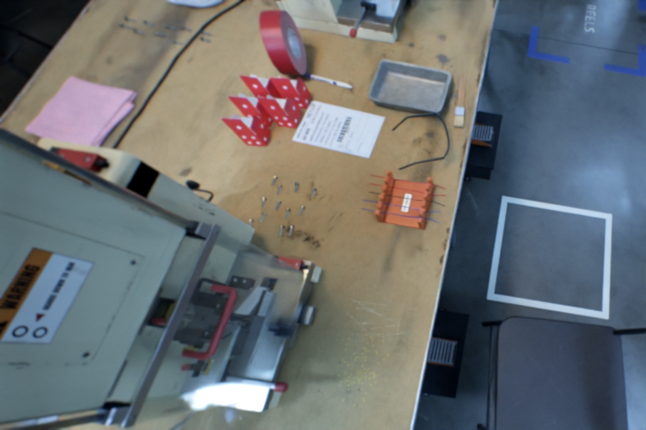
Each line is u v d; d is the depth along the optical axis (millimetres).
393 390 710
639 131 1904
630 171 1815
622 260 1648
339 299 764
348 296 767
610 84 2001
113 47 948
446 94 965
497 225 1668
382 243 812
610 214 1724
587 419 980
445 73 940
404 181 860
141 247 370
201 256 425
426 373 1320
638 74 2038
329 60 979
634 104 1964
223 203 820
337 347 731
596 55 2068
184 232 421
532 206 1713
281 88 851
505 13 2136
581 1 2213
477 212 1684
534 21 2129
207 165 850
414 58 1000
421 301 773
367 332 744
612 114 1931
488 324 1372
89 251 319
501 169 1771
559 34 2106
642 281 1620
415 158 892
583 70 2023
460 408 1396
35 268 281
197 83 927
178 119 887
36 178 275
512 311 1537
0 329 266
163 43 963
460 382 1428
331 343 733
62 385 318
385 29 971
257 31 998
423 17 1055
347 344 733
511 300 1552
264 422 677
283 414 684
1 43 1837
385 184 825
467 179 1736
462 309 1526
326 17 964
